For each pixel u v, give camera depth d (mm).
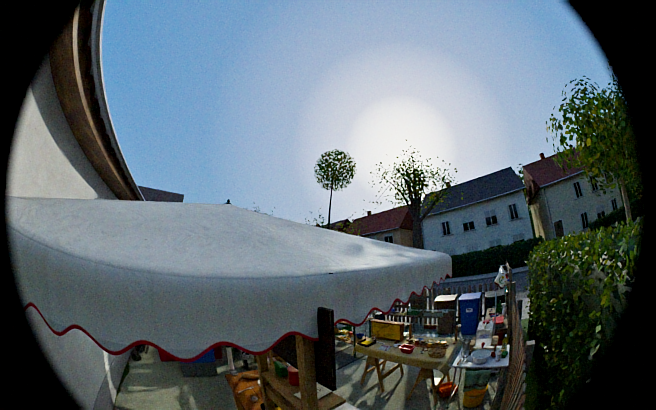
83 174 804
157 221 582
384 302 666
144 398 717
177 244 458
